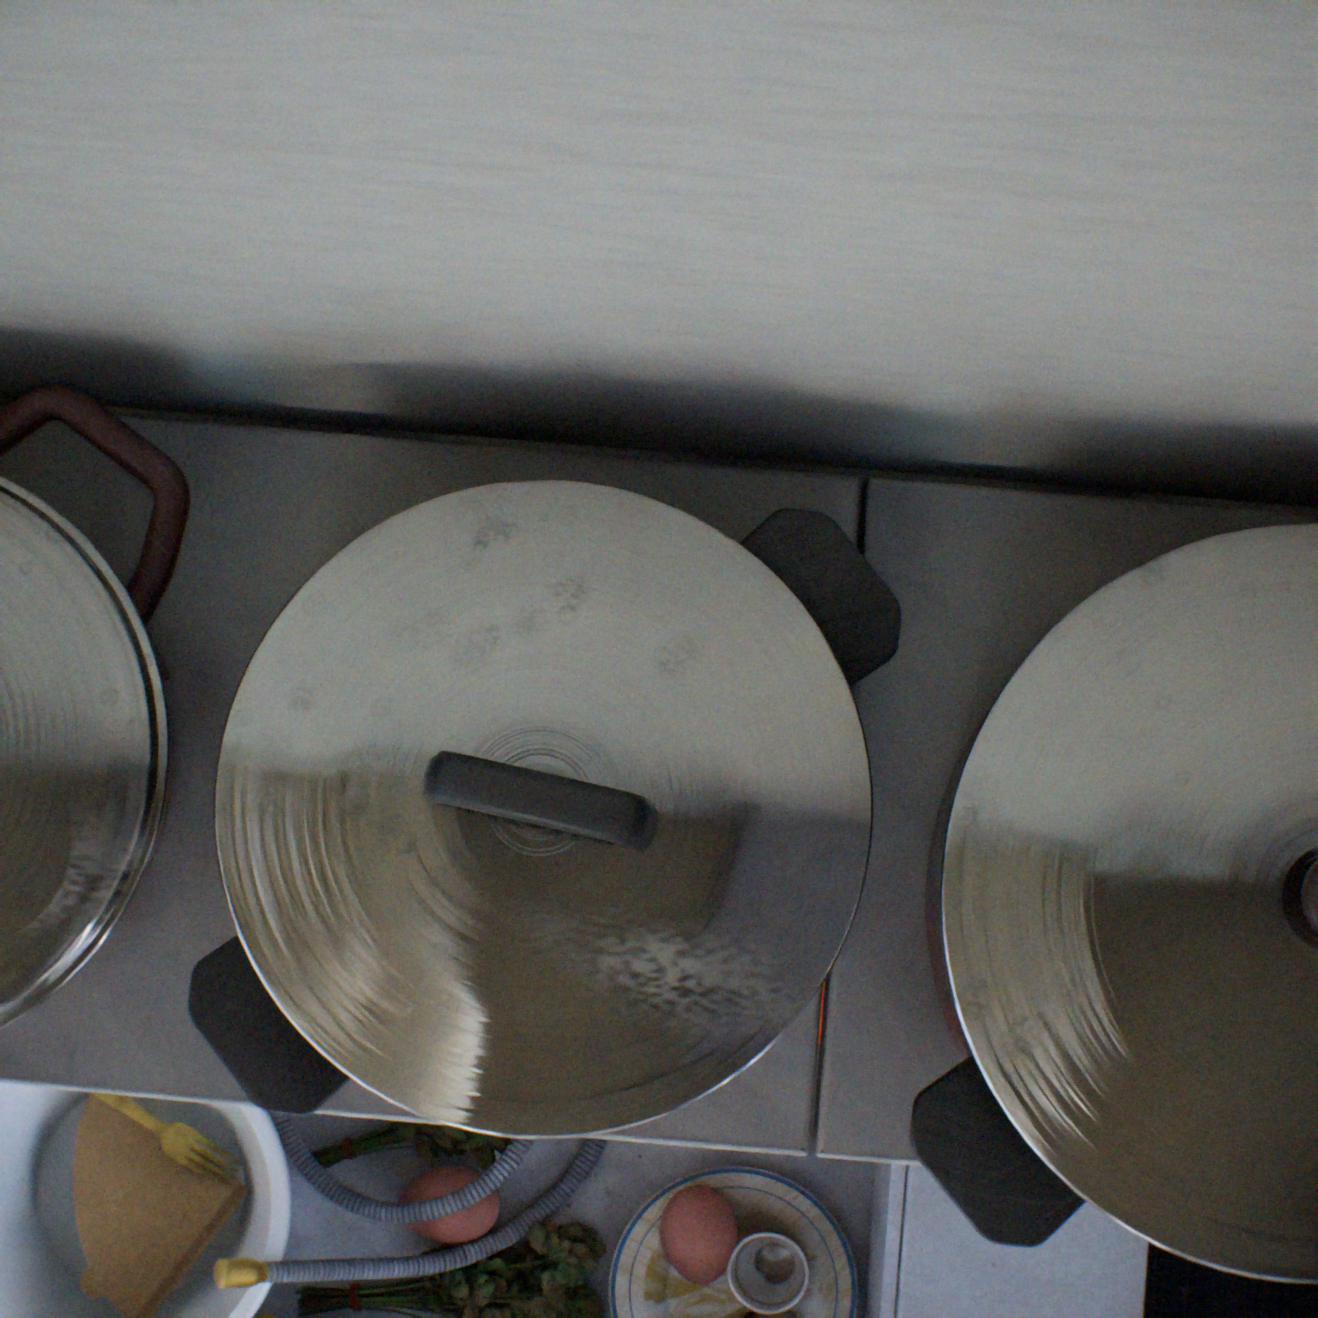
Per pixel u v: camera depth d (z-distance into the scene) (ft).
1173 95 1.809
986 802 2.745
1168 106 1.833
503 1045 2.728
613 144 2.036
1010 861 2.726
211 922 3.116
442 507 2.821
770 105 1.910
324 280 2.548
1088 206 2.089
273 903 2.762
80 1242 6.554
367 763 2.744
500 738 2.734
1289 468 3.046
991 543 3.166
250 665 2.805
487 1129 2.748
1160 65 1.746
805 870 2.759
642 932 2.721
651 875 2.723
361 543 2.818
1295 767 2.695
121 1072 3.096
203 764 3.138
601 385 2.922
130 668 2.803
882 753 3.137
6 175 2.263
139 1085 3.094
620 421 3.114
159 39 1.873
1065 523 3.168
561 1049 2.728
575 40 1.806
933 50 1.758
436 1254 6.378
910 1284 6.132
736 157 2.042
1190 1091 2.672
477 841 2.722
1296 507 3.272
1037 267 2.282
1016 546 3.165
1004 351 2.600
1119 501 3.173
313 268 2.504
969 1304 6.126
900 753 3.137
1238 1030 2.668
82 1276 6.331
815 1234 6.507
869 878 3.120
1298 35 1.665
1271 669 2.721
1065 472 3.189
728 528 3.169
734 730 2.753
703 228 2.252
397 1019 2.737
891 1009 3.102
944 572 3.162
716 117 1.948
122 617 2.817
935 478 3.277
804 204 2.154
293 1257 6.561
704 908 2.729
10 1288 6.283
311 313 2.692
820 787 2.772
